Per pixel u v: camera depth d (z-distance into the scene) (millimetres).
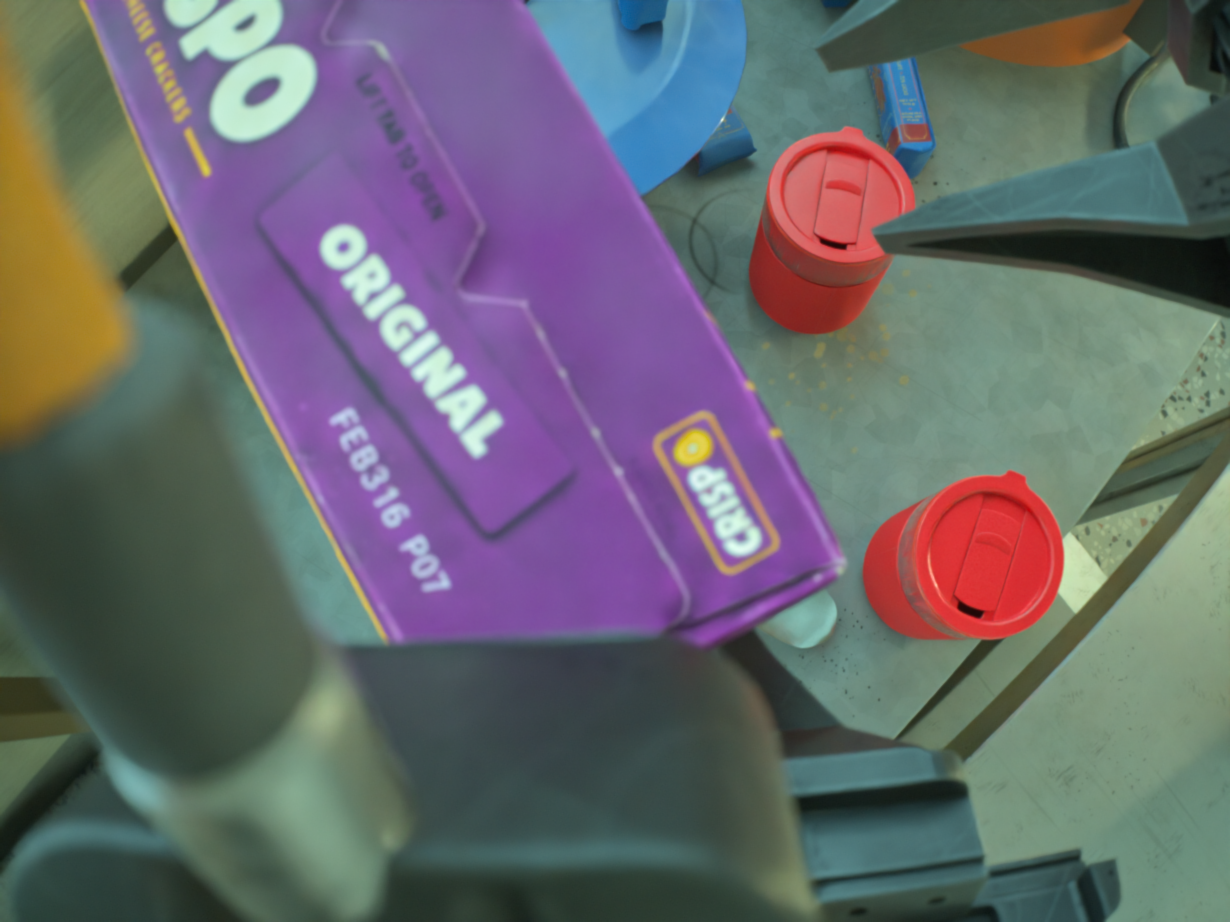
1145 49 444
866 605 447
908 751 117
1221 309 145
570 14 368
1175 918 405
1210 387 1081
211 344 500
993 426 464
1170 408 1078
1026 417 464
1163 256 149
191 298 508
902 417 468
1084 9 168
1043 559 348
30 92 368
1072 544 913
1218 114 107
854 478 462
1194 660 439
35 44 350
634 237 112
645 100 361
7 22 328
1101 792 427
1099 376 466
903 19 163
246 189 113
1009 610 345
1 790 880
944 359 474
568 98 111
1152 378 464
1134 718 435
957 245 158
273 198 113
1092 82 510
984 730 461
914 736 775
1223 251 146
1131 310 474
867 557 435
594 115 359
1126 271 150
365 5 111
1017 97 509
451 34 111
